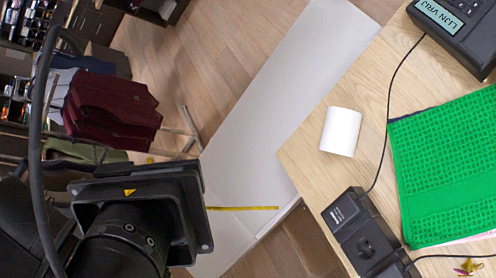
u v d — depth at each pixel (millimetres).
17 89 1551
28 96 1626
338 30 832
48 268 117
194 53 2804
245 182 1030
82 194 199
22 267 103
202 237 225
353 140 542
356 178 567
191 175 206
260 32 2223
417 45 510
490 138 382
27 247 113
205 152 1090
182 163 222
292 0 2046
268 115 964
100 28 4502
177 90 2903
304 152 662
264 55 2156
